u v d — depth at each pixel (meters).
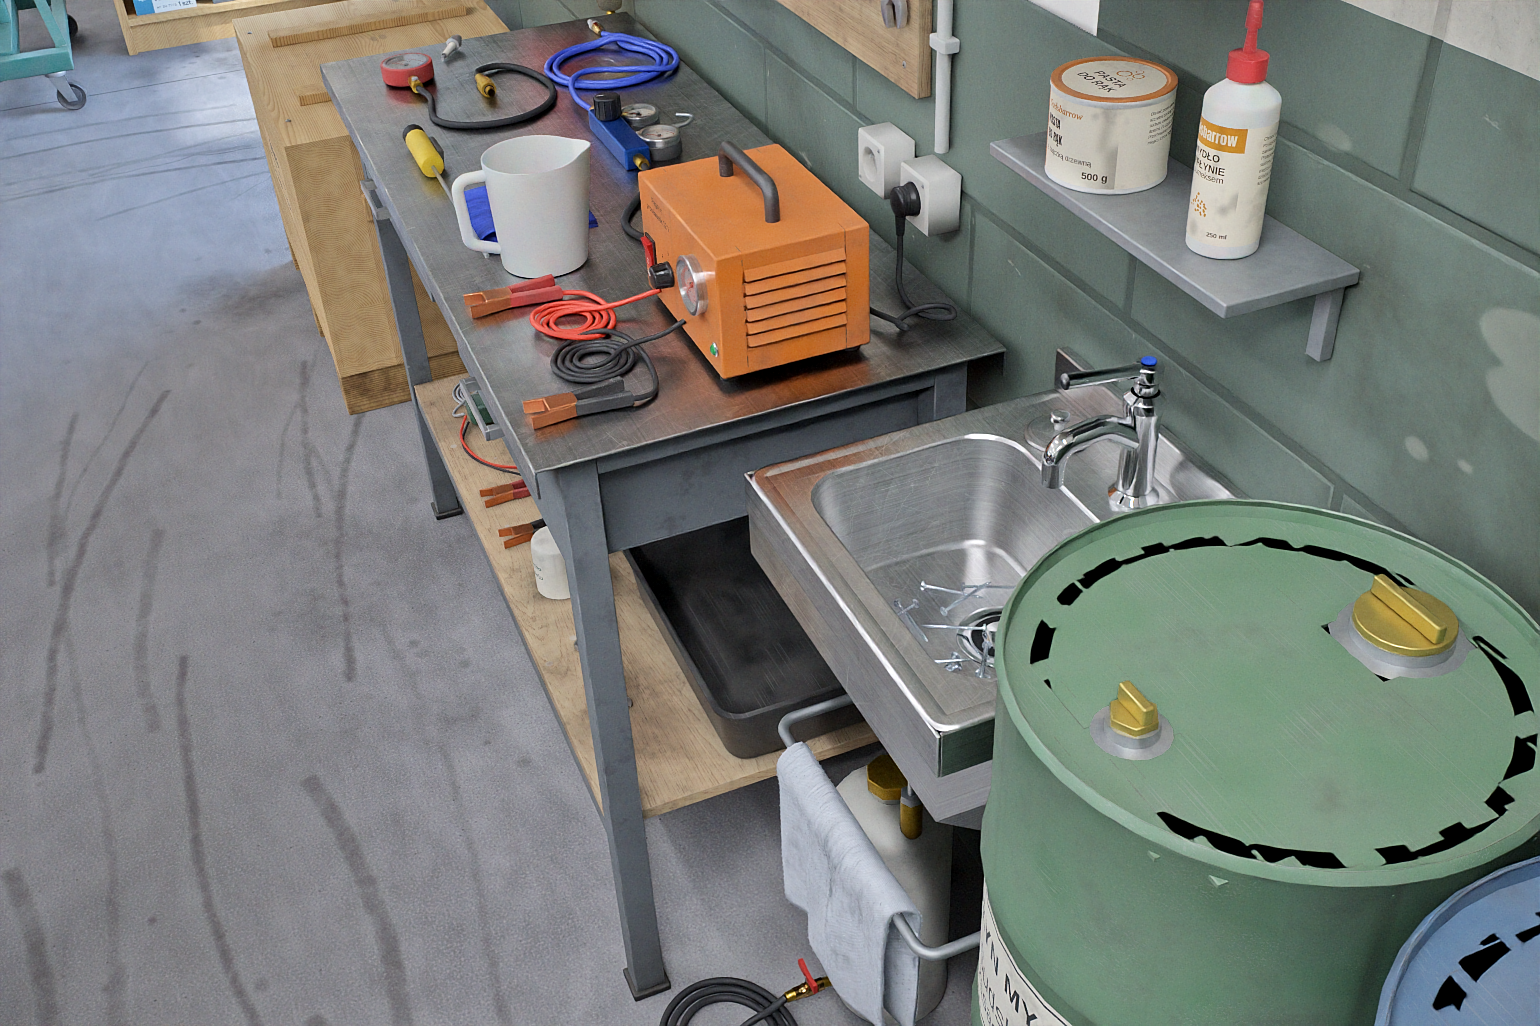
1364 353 1.136
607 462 1.532
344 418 3.237
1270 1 1.131
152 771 2.399
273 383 3.370
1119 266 1.418
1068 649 0.984
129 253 3.947
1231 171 1.093
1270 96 1.071
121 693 2.553
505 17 3.626
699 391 1.575
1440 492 1.100
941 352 1.618
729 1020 1.980
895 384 1.625
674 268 1.632
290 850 2.252
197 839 2.278
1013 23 1.480
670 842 2.233
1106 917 0.899
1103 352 1.483
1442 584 1.017
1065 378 1.291
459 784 2.347
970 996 1.994
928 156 1.700
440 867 2.213
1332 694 0.939
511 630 2.642
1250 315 1.253
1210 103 1.081
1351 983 0.856
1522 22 0.927
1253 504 1.078
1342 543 1.058
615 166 2.061
